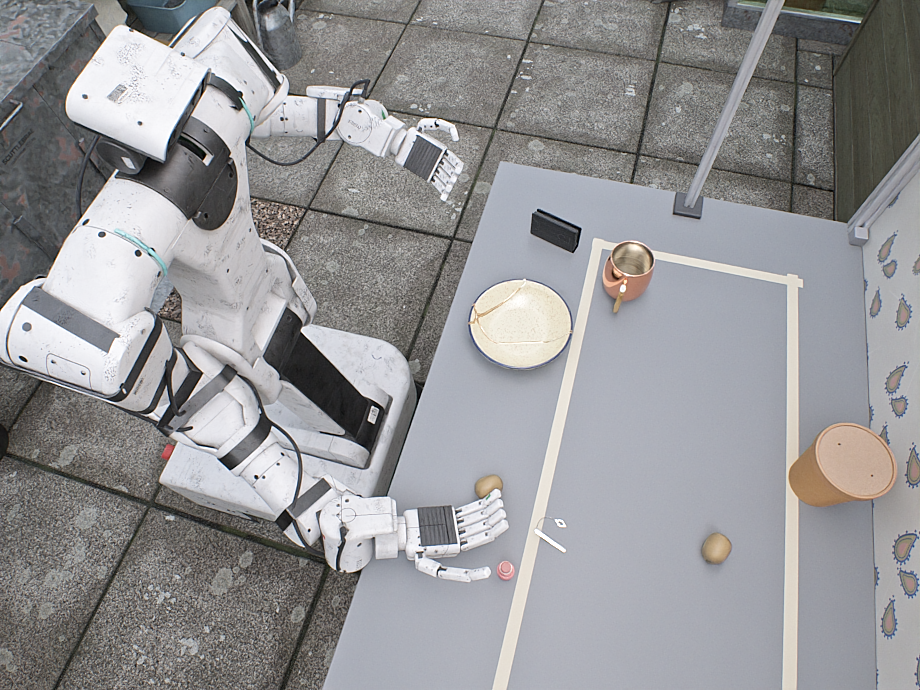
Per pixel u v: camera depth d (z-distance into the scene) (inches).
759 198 87.84
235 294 33.91
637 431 41.50
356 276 84.42
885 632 33.94
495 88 101.89
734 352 44.05
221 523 68.71
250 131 30.99
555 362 44.33
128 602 64.90
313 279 84.51
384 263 85.28
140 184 25.45
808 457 36.27
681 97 98.92
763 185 89.00
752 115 96.23
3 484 72.06
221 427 35.91
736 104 40.59
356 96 44.43
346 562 35.05
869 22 89.24
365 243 87.16
